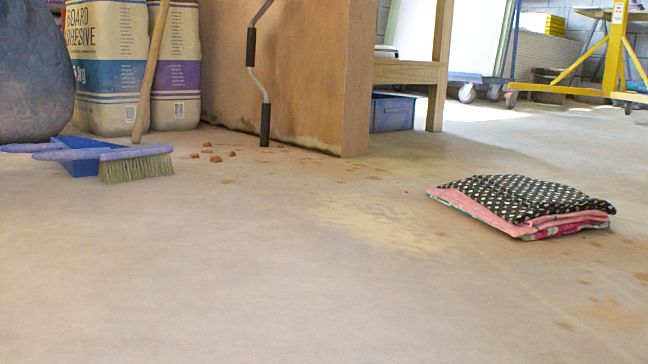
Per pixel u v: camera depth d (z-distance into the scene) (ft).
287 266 1.960
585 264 2.084
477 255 2.150
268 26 4.533
